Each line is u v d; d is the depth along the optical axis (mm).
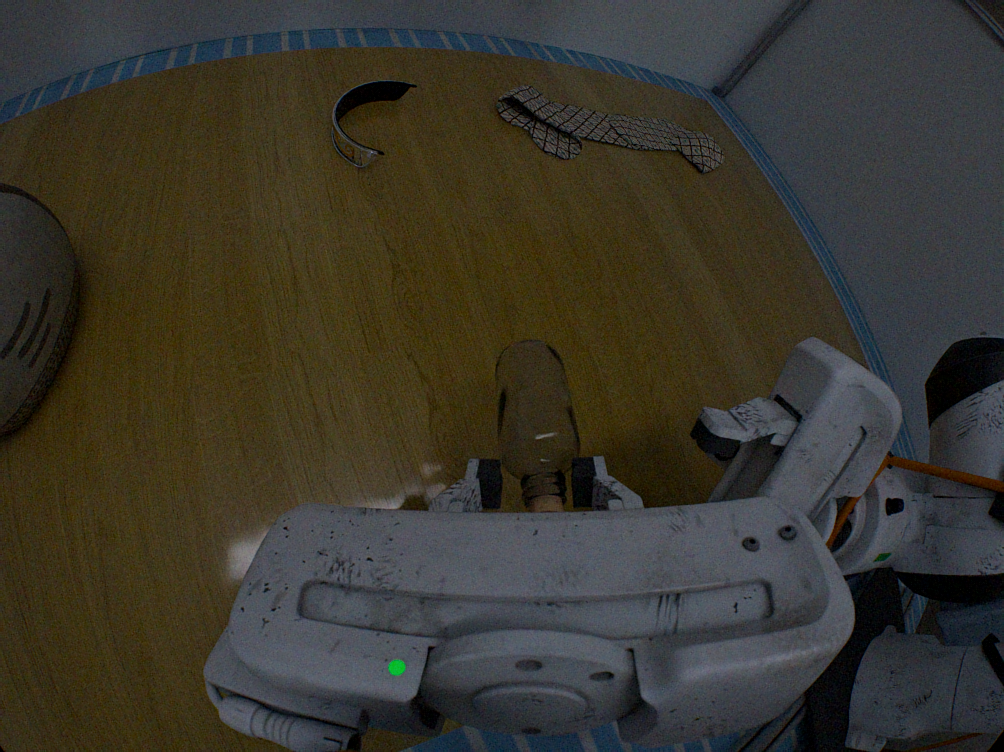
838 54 536
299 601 108
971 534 134
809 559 98
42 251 168
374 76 434
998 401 136
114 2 249
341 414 288
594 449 345
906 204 533
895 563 190
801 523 113
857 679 304
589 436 348
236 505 240
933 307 532
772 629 79
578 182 469
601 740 251
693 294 465
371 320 322
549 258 406
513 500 307
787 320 530
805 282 601
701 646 76
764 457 189
